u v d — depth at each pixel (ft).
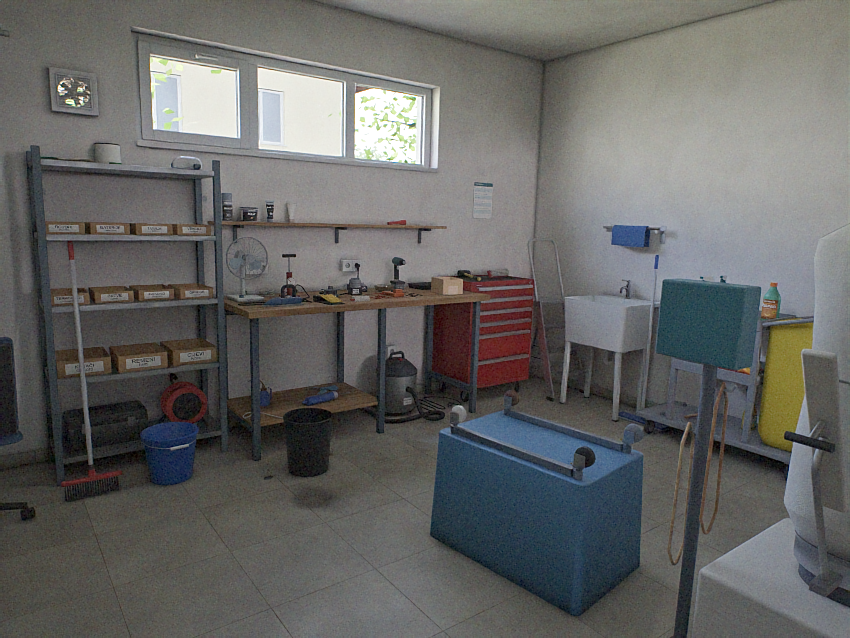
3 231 10.228
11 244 10.322
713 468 11.660
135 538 8.570
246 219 12.281
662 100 14.260
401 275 15.280
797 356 10.857
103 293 10.257
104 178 11.006
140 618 6.885
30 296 10.601
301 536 8.751
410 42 14.405
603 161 15.734
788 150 12.127
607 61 15.406
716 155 13.316
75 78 10.398
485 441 8.120
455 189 15.896
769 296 11.989
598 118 15.759
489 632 6.817
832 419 4.559
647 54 14.485
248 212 12.252
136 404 11.254
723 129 13.149
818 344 5.512
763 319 12.123
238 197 12.517
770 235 12.527
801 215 12.024
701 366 12.198
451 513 8.507
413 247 15.371
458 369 15.325
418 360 16.029
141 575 7.701
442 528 8.657
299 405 12.551
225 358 12.606
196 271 12.237
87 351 11.082
